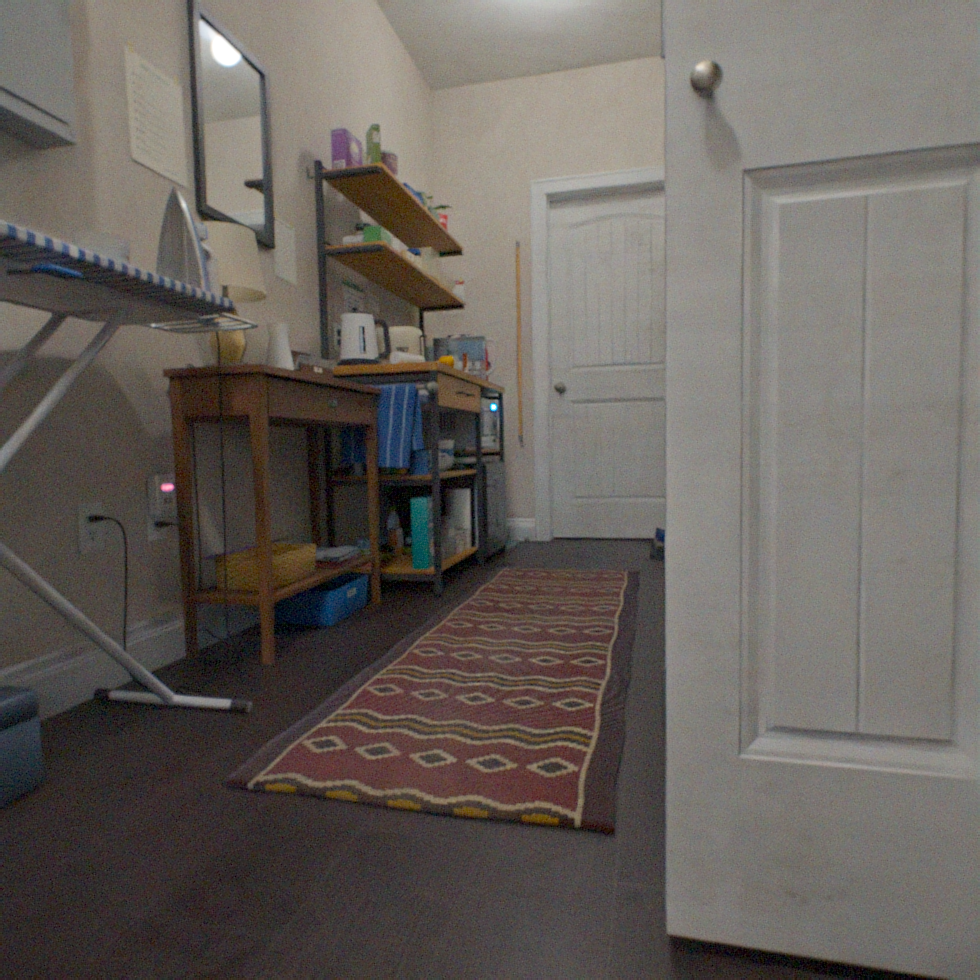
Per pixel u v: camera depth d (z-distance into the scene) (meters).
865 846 0.702
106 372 1.662
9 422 1.411
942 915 0.688
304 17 2.613
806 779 0.712
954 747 0.683
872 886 0.703
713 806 0.739
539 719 1.407
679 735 0.743
